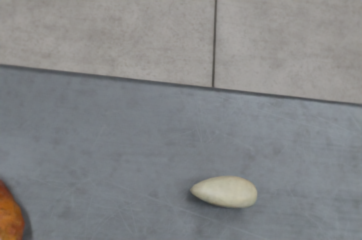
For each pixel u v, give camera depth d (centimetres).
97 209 31.9
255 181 33.6
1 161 31.8
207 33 134.0
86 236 31.5
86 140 32.8
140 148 33.1
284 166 34.0
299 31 137.4
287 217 33.3
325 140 34.8
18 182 31.7
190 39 133.0
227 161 33.6
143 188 32.6
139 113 33.6
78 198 31.9
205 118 34.1
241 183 32.0
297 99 35.2
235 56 133.6
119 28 131.2
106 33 130.5
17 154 32.0
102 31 130.5
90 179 32.3
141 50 130.7
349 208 34.0
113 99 33.5
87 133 32.9
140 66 129.8
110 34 130.6
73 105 33.1
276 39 136.0
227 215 32.9
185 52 132.1
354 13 140.6
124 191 32.4
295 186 33.8
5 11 128.4
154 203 32.5
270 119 34.6
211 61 132.4
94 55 128.9
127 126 33.3
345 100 134.8
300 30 137.5
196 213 32.7
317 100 35.4
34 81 33.2
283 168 34.0
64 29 129.4
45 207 31.6
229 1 136.7
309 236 33.2
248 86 132.3
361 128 35.3
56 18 129.7
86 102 33.3
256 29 135.9
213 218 32.7
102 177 32.4
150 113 33.7
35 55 127.0
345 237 33.5
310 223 33.4
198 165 33.3
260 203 33.3
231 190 31.8
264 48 135.1
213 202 31.9
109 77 33.9
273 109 34.8
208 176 33.3
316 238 33.3
